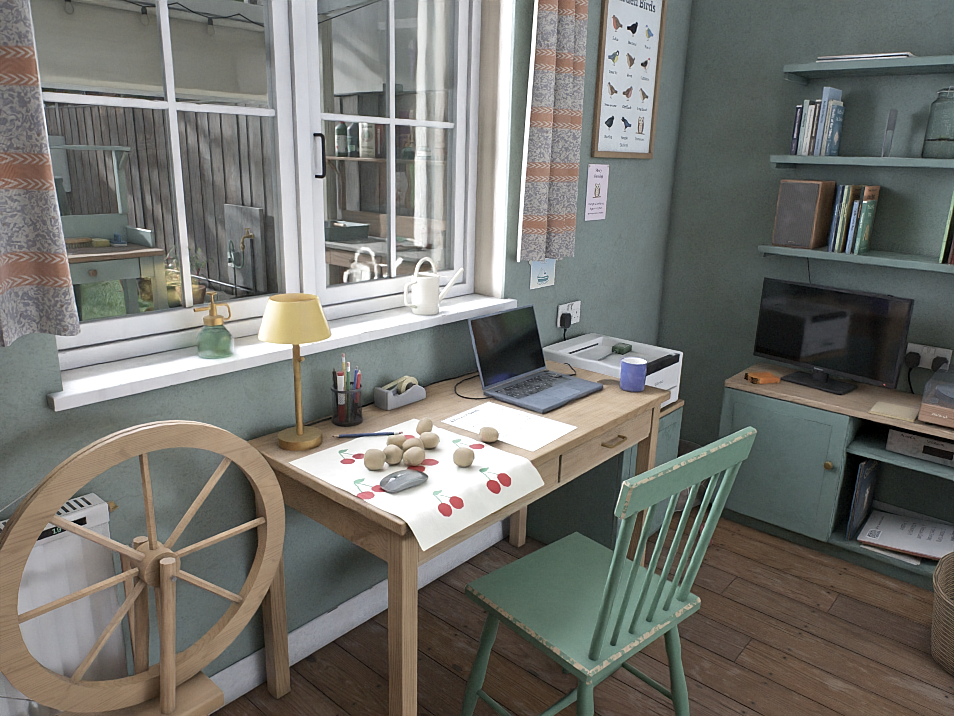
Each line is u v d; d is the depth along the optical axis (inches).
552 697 76.58
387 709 74.22
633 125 111.99
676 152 125.18
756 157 116.45
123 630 63.85
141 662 55.93
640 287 125.25
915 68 94.13
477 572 98.97
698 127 121.78
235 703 74.42
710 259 124.88
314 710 73.85
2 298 47.24
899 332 98.87
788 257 116.17
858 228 99.95
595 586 65.62
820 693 78.36
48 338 54.25
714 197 122.29
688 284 128.47
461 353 91.75
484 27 89.67
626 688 78.23
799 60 109.49
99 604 57.63
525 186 91.22
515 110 90.08
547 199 91.63
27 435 54.52
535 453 67.22
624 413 78.49
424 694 76.43
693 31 119.21
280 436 67.14
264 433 71.07
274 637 72.99
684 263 128.20
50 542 53.70
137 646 55.61
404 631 57.91
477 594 64.17
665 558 103.87
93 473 47.80
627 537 50.19
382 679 78.41
